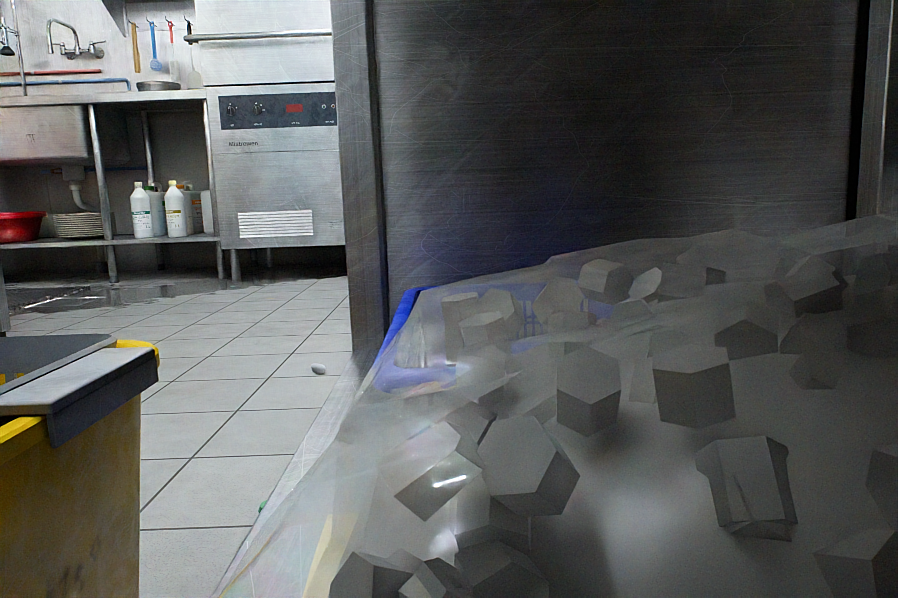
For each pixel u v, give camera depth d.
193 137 3.424
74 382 0.364
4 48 3.168
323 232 2.787
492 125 0.711
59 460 0.369
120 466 0.441
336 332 1.728
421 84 0.703
